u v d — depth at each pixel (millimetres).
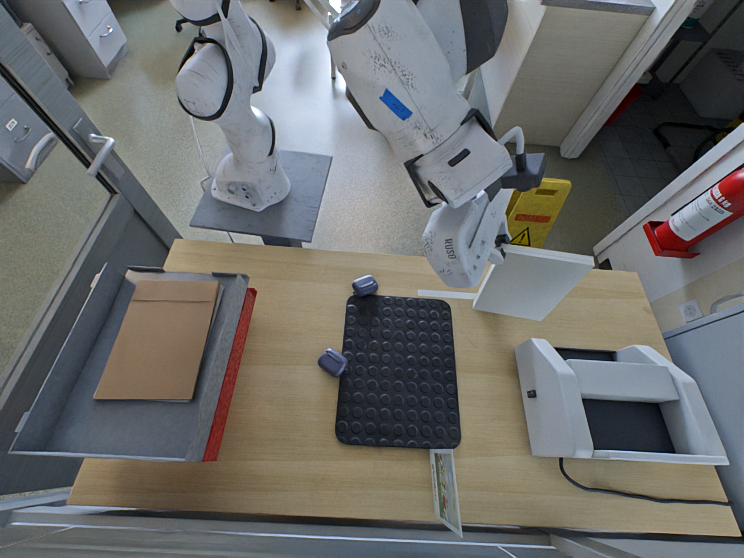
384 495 627
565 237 2111
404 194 2202
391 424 683
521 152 303
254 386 707
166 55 2796
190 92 586
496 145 282
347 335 770
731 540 688
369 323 788
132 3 3173
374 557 504
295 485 626
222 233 1960
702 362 801
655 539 659
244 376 716
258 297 808
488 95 2748
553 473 663
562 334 811
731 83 2611
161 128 2362
